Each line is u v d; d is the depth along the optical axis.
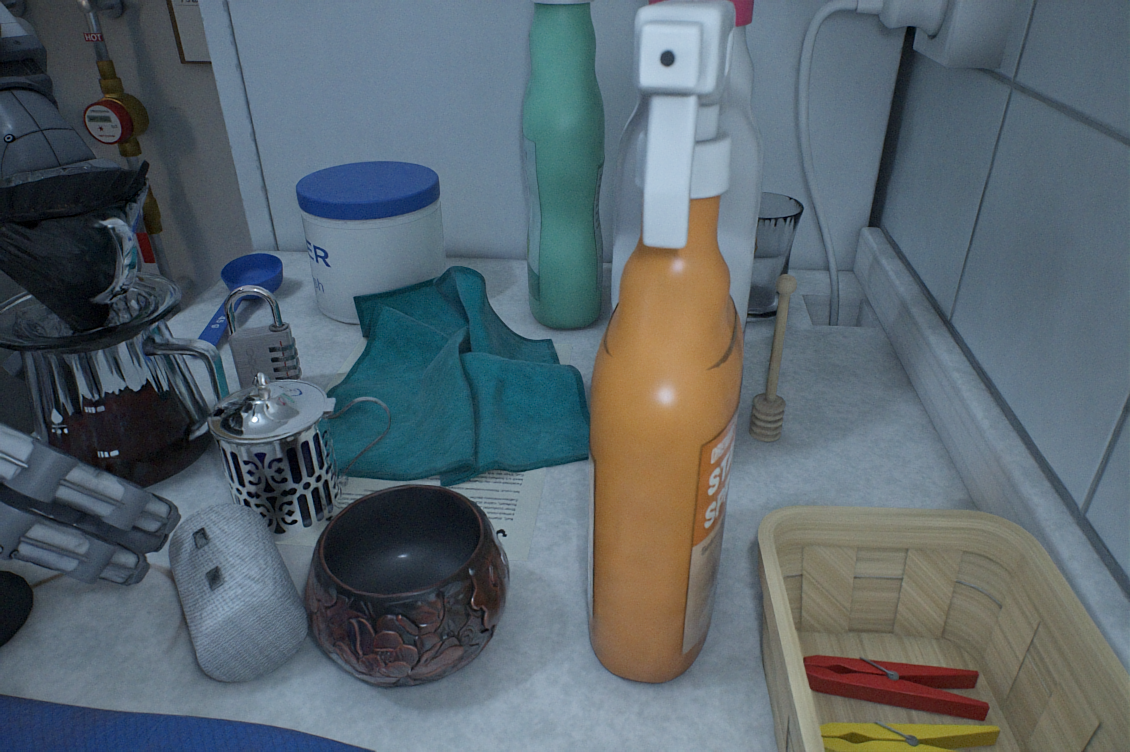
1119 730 0.257
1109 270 0.355
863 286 0.691
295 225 0.773
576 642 0.363
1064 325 0.391
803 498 0.451
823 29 0.637
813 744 0.242
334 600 0.313
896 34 0.633
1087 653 0.275
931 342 0.522
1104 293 0.358
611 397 0.277
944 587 0.347
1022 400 0.430
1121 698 0.257
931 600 0.351
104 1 1.237
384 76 0.692
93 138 1.384
